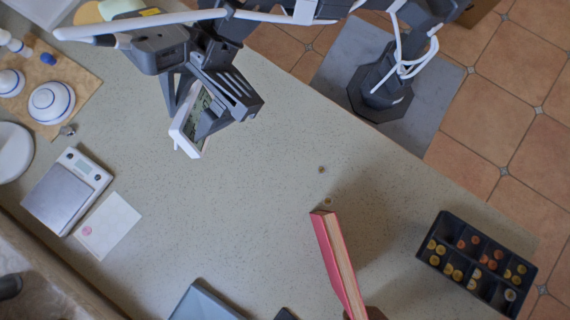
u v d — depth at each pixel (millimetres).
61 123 702
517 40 1569
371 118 791
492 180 1414
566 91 1506
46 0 757
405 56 599
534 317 1288
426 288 621
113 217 657
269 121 702
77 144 695
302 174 675
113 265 637
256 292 623
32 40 749
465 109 1491
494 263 594
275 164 680
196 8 1628
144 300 622
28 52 733
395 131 793
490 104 1495
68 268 653
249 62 735
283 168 678
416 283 624
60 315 548
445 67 830
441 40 1573
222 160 683
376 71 741
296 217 655
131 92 721
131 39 192
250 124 701
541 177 1415
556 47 1558
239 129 699
